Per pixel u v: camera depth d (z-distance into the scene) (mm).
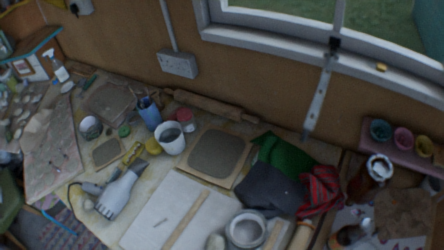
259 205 635
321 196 592
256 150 805
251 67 719
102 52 1128
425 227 487
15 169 1422
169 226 647
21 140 927
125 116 977
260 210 642
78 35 1135
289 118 801
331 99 645
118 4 788
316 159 748
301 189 649
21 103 1196
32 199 718
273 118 844
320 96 444
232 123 895
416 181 607
